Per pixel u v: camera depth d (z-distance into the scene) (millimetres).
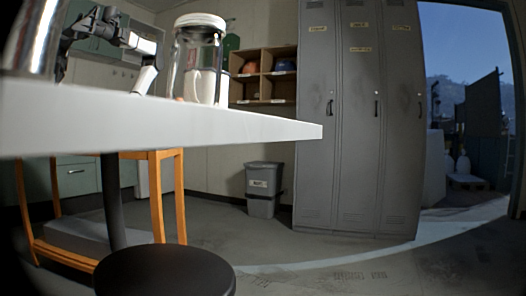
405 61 1568
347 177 1715
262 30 2402
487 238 1356
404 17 1552
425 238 1571
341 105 1724
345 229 1718
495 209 1986
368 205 1666
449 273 1042
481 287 823
